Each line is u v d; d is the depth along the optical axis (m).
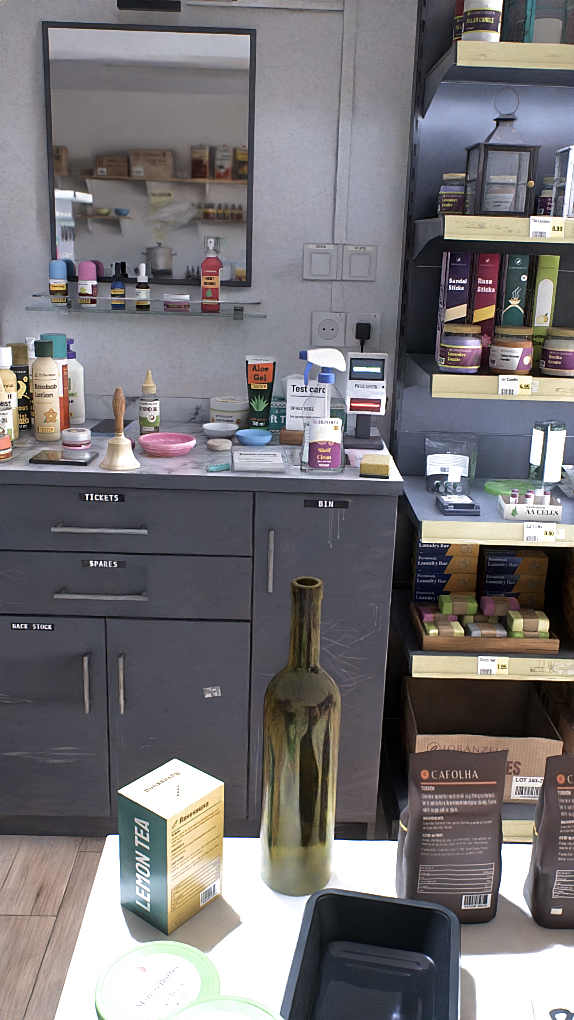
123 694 1.946
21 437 2.109
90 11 2.090
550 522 1.948
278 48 2.115
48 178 2.175
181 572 1.907
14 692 1.983
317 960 0.807
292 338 2.304
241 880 0.927
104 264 2.230
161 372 2.325
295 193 2.205
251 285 2.266
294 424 2.140
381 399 2.081
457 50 1.677
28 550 1.899
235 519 1.875
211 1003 0.602
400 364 2.217
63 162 2.163
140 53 2.097
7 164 2.181
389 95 2.145
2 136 2.164
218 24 2.099
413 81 2.080
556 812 0.846
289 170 2.190
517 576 2.250
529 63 1.675
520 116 2.058
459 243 2.136
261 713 2.002
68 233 2.209
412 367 2.105
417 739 2.082
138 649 1.956
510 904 0.906
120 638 1.948
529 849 0.990
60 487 1.853
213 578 1.911
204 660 1.965
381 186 2.202
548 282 1.967
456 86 2.040
